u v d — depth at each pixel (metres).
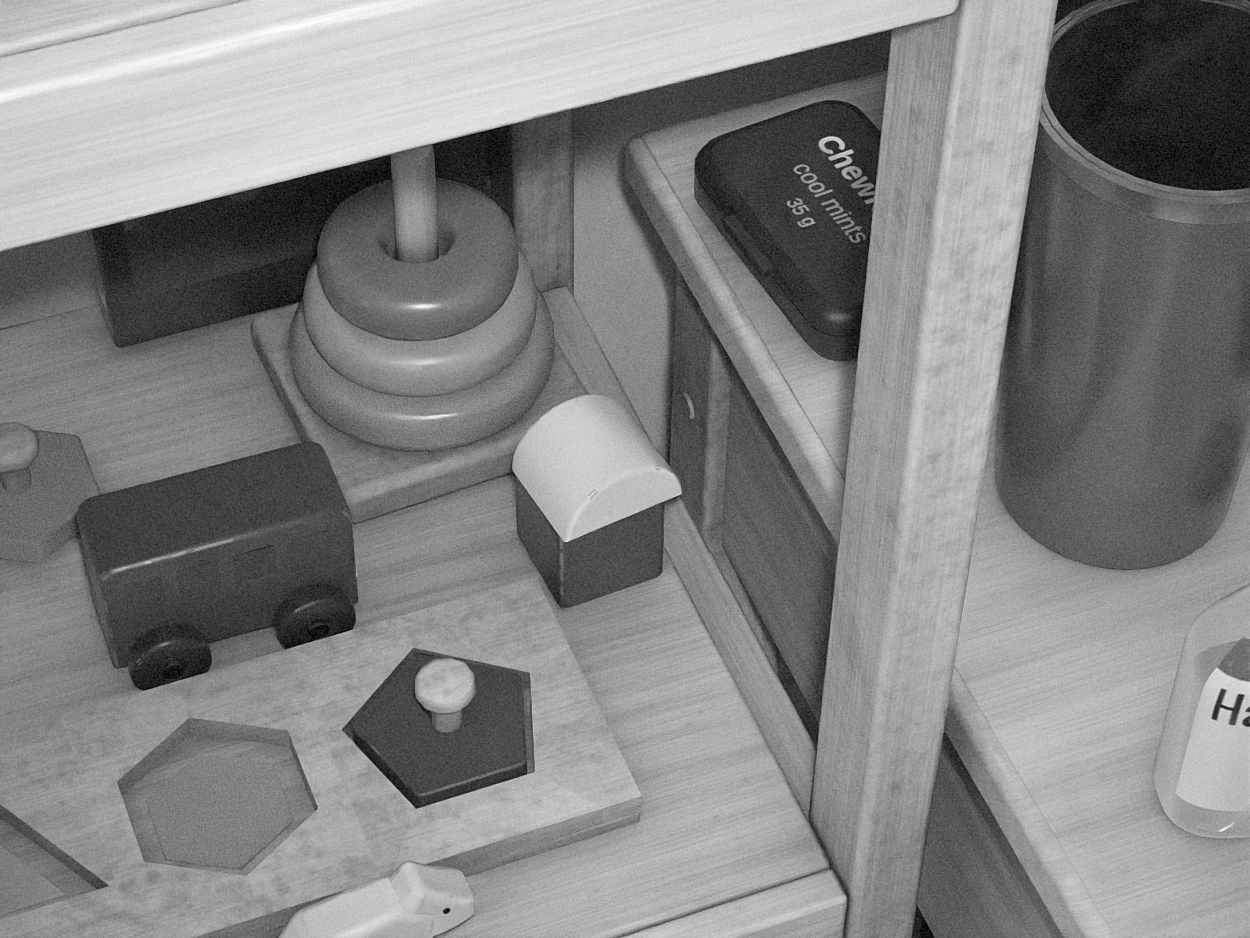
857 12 0.522
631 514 0.787
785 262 0.799
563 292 0.914
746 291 0.820
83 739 0.760
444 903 0.712
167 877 0.732
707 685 0.790
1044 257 0.689
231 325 0.878
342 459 0.824
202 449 0.845
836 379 0.798
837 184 0.820
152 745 0.759
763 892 0.747
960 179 0.563
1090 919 0.684
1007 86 0.550
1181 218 0.652
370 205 0.819
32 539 0.809
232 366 0.867
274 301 0.876
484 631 0.786
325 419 0.828
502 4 0.490
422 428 0.815
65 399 0.857
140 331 0.865
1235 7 0.694
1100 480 0.727
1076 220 0.670
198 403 0.857
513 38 0.496
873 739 0.698
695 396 0.915
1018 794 0.708
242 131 0.488
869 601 0.672
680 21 0.508
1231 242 0.659
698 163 0.828
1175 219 0.653
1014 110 0.555
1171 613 0.745
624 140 0.968
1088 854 0.695
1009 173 0.568
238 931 0.726
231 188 0.496
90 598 0.807
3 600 0.806
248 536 0.764
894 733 0.697
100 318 0.879
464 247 0.809
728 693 0.789
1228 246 0.660
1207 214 0.651
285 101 0.487
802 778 0.791
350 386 0.820
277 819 0.753
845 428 0.786
